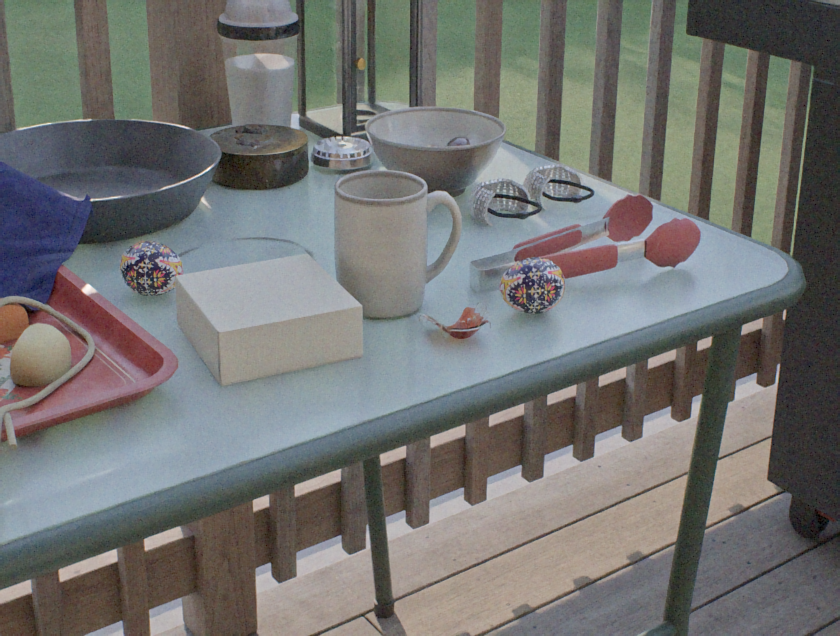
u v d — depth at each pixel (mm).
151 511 823
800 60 1563
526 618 1984
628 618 1987
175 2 1583
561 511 2260
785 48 1578
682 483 2349
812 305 2041
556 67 1983
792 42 1568
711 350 1232
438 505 2332
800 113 2372
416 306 1095
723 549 2160
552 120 2009
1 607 1704
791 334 2088
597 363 1036
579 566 2110
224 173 1391
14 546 780
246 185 1386
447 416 953
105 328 1035
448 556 2132
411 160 1324
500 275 1139
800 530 2197
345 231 1067
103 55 1546
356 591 2042
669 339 1081
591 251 1160
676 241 1182
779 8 1574
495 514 2249
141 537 824
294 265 1080
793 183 2418
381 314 1081
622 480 2357
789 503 2292
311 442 897
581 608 2009
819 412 2070
